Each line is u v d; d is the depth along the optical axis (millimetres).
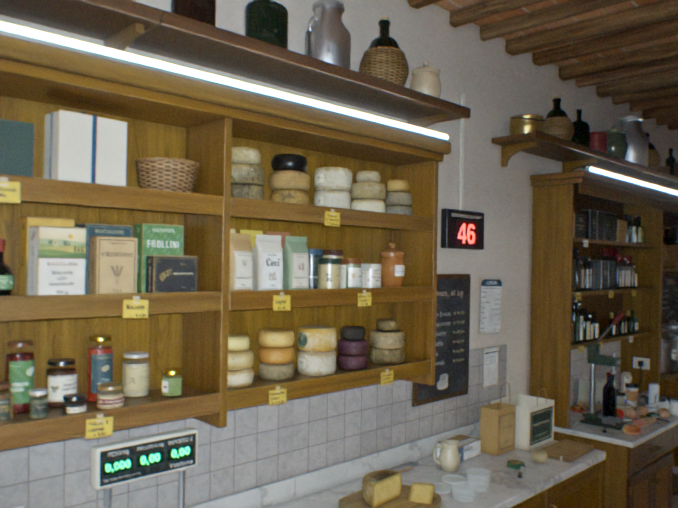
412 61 2999
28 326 1783
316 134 2211
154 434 1892
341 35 2360
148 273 1873
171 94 1812
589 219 3938
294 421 2491
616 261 4263
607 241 4010
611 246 4377
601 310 4509
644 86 4221
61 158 1680
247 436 2331
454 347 3221
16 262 1759
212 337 1998
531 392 3780
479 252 3413
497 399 3379
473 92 3362
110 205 1707
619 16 3131
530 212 3798
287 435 2466
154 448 1858
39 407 1629
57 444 1845
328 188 2393
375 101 2629
